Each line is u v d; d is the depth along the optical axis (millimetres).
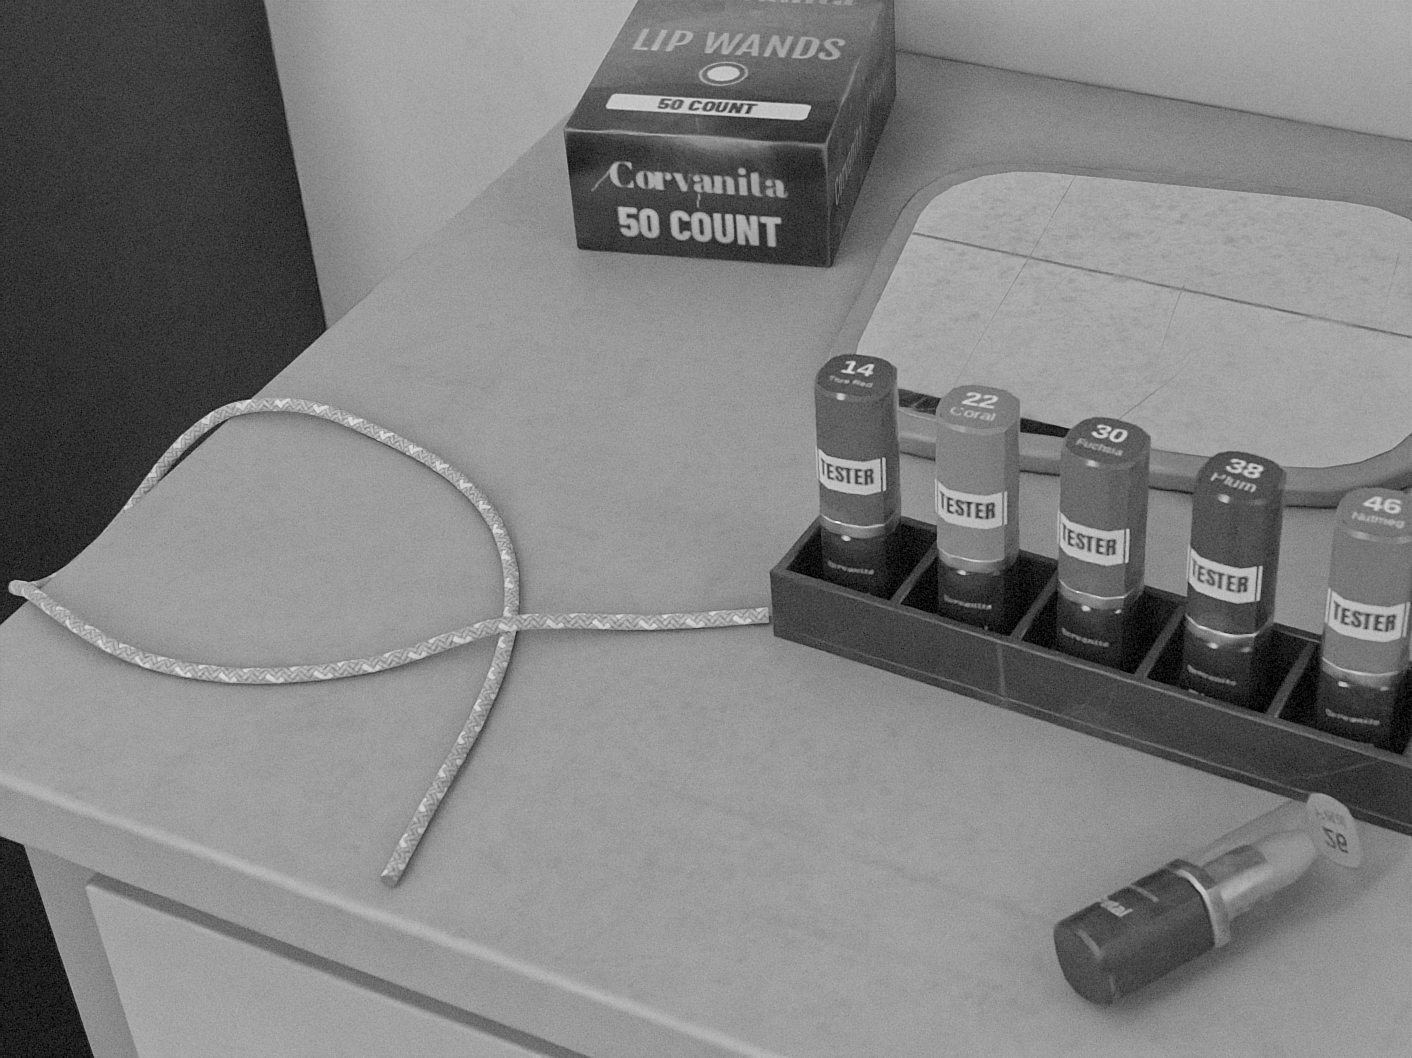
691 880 592
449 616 675
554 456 729
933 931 574
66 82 956
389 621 675
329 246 1122
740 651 656
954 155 851
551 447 733
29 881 1056
